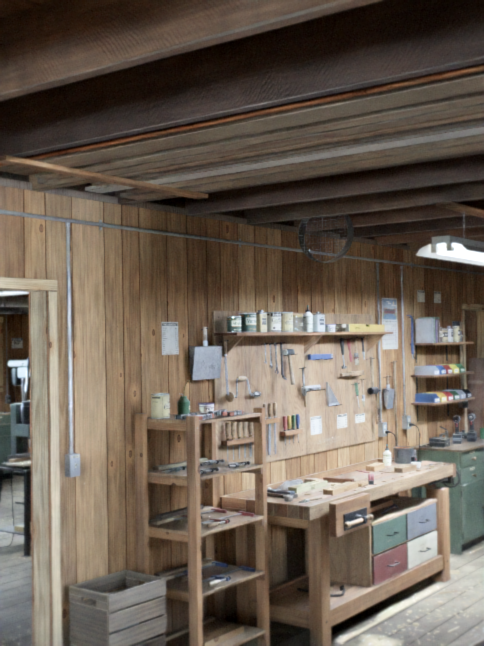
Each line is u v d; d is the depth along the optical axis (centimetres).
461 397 829.5
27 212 451.2
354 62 275.7
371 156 383.9
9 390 1301.2
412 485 633.0
